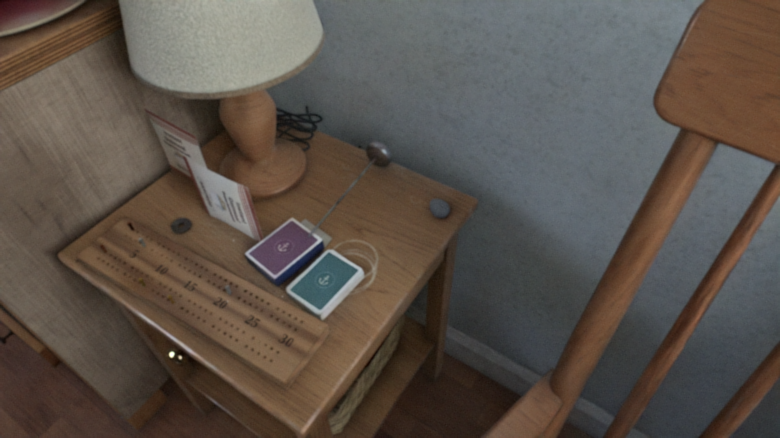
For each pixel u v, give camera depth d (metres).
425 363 1.211
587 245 0.813
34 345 1.172
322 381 0.627
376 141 0.942
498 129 0.765
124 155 0.853
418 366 1.082
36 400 1.245
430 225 0.789
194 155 0.785
